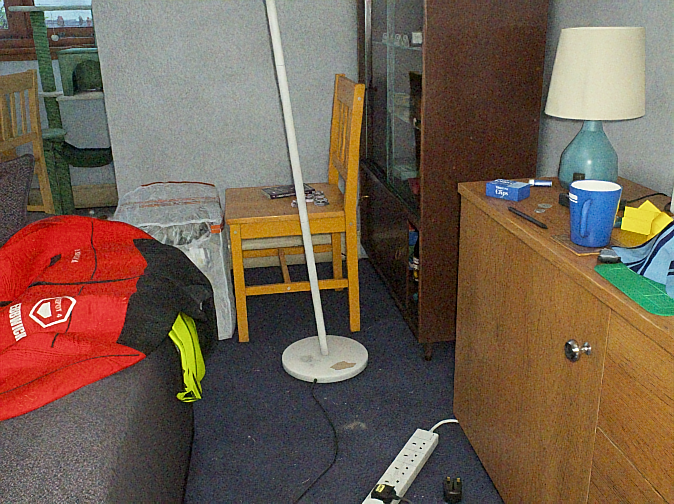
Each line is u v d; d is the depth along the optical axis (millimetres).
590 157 1391
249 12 2663
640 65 1315
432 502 1544
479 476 1626
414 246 2725
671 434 819
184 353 1285
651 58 1428
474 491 1576
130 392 1079
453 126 1891
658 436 846
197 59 2691
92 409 982
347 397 1974
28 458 891
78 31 3848
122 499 945
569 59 1334
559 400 1114
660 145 1420
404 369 2119
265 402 1960
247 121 2802
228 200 2387
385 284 2552
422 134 1891
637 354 879
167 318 1214
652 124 1442
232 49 2699
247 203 2343
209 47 2683
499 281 1338
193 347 1313
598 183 1106
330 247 2670
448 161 1923
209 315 1596
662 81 1397
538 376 1189
